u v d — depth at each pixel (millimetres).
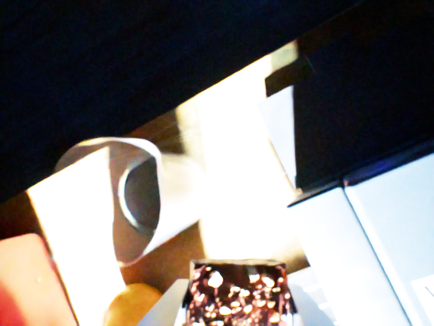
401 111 320
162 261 471
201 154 453
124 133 1494
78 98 1559
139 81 1469
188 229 460
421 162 222
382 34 388
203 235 453
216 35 1366
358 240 257
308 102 344
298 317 178
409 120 319
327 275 264
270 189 427
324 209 264
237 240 440
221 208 446
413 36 317
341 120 336
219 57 1364
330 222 263
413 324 229
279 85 422
